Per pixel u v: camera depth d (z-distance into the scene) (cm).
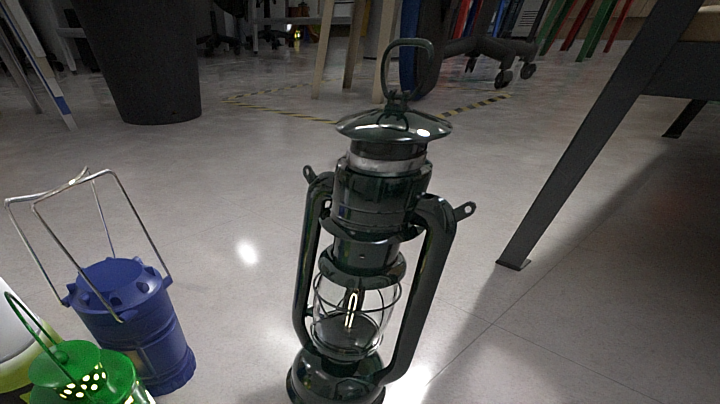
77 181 20.3
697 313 39.3
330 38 415.3
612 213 58.1
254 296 43.9
